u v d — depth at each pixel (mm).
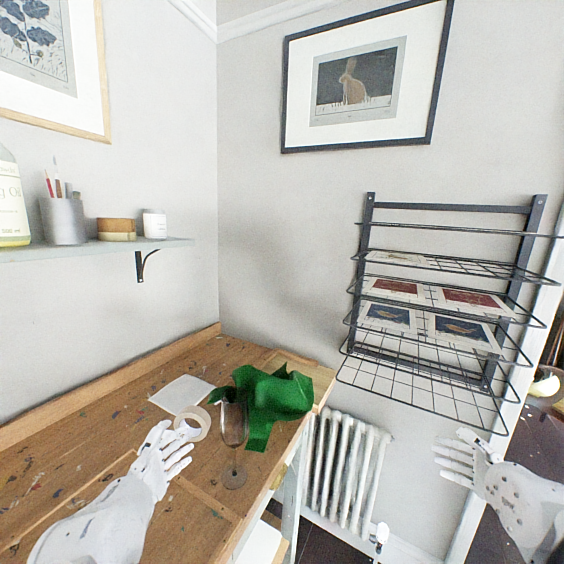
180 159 941
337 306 981
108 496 336
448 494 926
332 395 1073
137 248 678
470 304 592
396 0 707
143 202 843
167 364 973
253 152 1014
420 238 803
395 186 806
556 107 607
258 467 591
